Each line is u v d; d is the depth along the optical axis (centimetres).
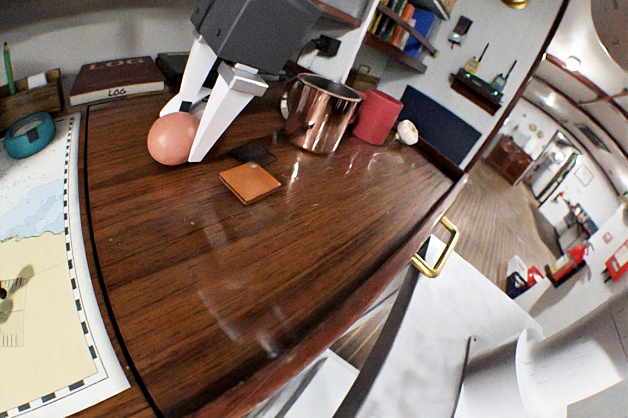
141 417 8.0
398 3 64.1
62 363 7.5
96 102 27.9
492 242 200.5
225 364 12.6
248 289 17.1
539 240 273.2
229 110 18.1
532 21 55.0
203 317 14.4
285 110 40.3
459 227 195.3
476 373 17.0
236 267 18.1
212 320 14.5
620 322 5.7
